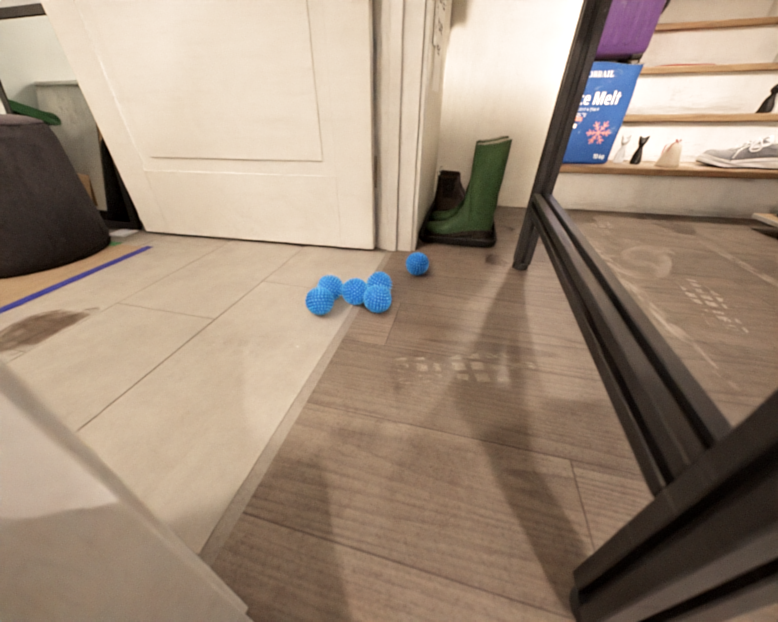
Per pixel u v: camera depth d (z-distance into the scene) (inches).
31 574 4.42
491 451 17.28
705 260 38.38
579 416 19.18
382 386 21.40
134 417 19.41
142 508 6.68
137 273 36.70
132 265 38.62
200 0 30.13
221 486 15.80
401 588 12.37
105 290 33.27
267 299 31.39
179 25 31.70
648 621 9.42
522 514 14.59
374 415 19.38
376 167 36.48
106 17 32.78
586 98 50.66
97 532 5.26
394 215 38.98
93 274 36.57
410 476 16.14
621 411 10.63
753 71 55.51
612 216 54.13
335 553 13.37
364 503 15.05
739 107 58.46
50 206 36.04
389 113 32.83
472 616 11.67
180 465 16.75
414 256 34.17
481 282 34.05
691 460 7.63
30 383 21.93
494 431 18.34
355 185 36.85
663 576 7.76
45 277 35.92
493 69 49.47
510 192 58.85
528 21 45.45
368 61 29.80
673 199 53.57
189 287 33.67
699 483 7.17
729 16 64.57
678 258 38.96
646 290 32.25
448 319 28.13
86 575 5.19
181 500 15.24
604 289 15.61
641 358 10.74
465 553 13.33
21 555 4.28
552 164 30.10
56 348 25.16
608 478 15.96
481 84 50.92
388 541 13.72
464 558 13.18
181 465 16.75
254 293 32.44
